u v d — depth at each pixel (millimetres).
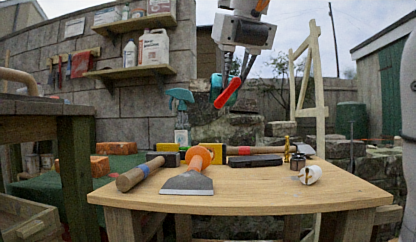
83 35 1493
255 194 374
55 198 656
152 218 1042
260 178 477
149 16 1247
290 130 983
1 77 317
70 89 1519
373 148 1126
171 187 398
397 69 2266
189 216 844
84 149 519
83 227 487
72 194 487
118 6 1451
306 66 1078
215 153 641
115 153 1130
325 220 639
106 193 372
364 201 300
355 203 303
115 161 1035
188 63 1401
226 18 359
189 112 1001
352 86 5193
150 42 1254
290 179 455
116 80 1466
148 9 1281
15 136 359
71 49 1510
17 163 1175
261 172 531
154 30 1300
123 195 367
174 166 599
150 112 1441
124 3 1445
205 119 993
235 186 426
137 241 383
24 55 1584
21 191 670
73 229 492
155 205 342
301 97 1207
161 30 1294
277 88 5414
